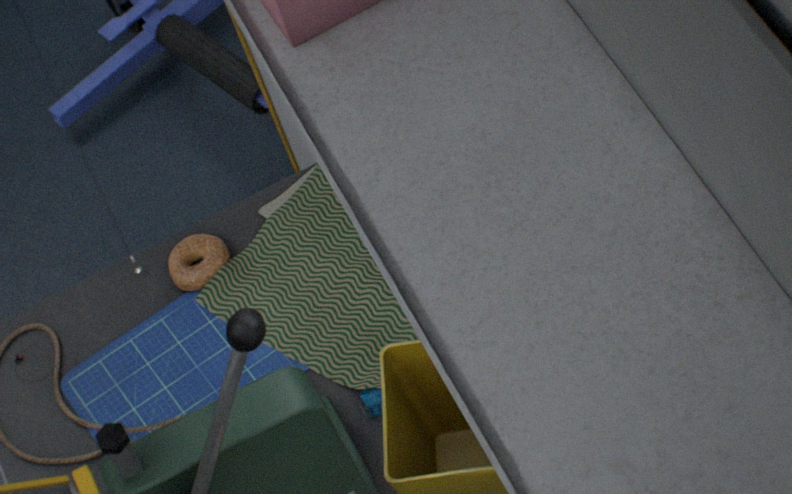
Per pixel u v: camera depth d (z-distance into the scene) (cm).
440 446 252.3
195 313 273.8
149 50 419.5
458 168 177.8
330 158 181.7
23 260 401.8
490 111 180.9
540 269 169.3
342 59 188.7
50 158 416.8
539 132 178.2
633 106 177.6
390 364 244.3
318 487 223.9
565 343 164.4
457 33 187.4
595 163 174.7
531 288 168.4
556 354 163.9
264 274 275.2
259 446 214.4
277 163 402.0
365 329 266.1
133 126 416.9
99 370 271.6
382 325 265.8
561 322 165.7
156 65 426.0
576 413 160.2
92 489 226.2
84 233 402.4
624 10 169.0
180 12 420.5
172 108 417.5
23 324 279.8
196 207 399.9
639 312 164.5
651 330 163.2
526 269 169.6
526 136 178.2
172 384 267.5
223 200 399.4
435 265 172.0
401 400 245.8
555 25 185.4
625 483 155.4
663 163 173.1
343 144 182.4
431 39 187.7
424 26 188.9
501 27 186.7
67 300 280.6
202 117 414.0
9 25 444.1
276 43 191.9
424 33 188.4
